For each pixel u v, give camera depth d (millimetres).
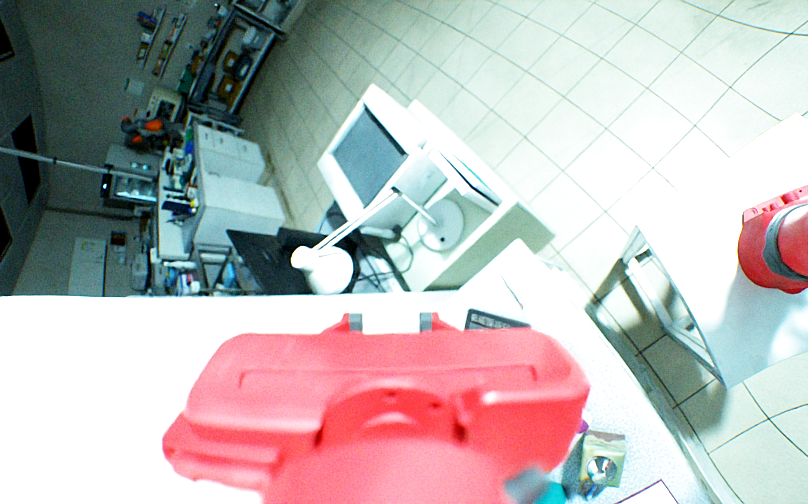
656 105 1121
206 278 2687
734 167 414
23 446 165
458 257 910
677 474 377
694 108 1013
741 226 408
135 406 251
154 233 3947
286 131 3069
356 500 52
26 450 165
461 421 106
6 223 2122
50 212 3064
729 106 909
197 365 342
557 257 1381
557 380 120
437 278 959
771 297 365
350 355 145
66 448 178
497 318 598
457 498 54
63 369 208
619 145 1228
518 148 1527
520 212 890
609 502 440
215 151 2603
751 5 837
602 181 1272
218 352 137
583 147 1328
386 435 110
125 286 3597
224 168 2798
